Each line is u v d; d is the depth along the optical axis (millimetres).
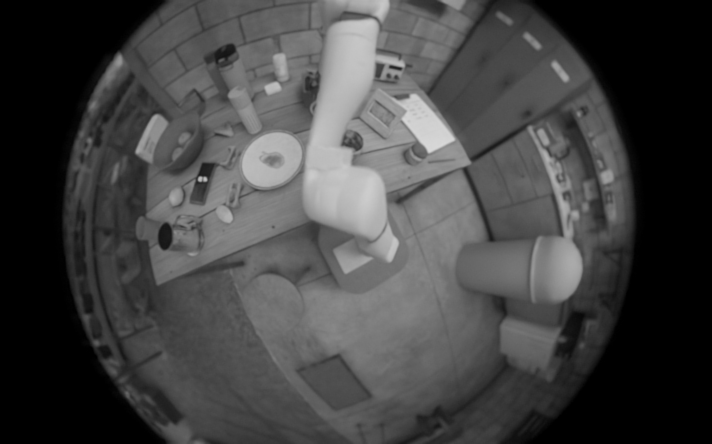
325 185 194
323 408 882
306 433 760
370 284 863
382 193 206
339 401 915
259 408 774
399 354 1085
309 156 194
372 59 139
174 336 761
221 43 375
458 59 847
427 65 1046
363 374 1013
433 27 598
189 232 322
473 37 558
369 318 1110
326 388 933
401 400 987
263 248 1082
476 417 705
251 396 799
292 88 505
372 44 127
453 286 1254
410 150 474
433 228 1308
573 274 300
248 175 415
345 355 1030
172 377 580
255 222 412
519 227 985
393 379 1031
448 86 1144
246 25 352
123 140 810
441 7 387
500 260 833
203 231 379
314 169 204
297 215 433
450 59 956
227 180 416
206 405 606
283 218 426
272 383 880
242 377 839
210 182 401
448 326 1186
